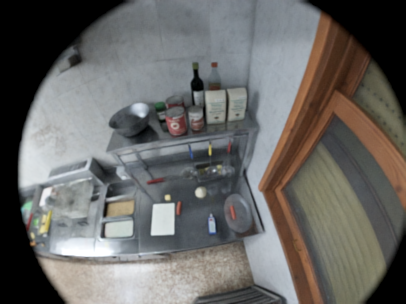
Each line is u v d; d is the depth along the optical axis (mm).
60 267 1354
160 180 1212
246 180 1275
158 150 1204
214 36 594
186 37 576
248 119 834
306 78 370
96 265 1481
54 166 1000
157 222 1012
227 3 451
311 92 379
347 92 332
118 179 1217
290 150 596
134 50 563
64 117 707
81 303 1135
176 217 1036
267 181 837
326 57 275
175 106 715
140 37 517
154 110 897
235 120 824
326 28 221
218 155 1360
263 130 796
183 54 649
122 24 432
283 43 426
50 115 644
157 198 1119
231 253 1662
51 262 1358
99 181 1140
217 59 706
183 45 608
